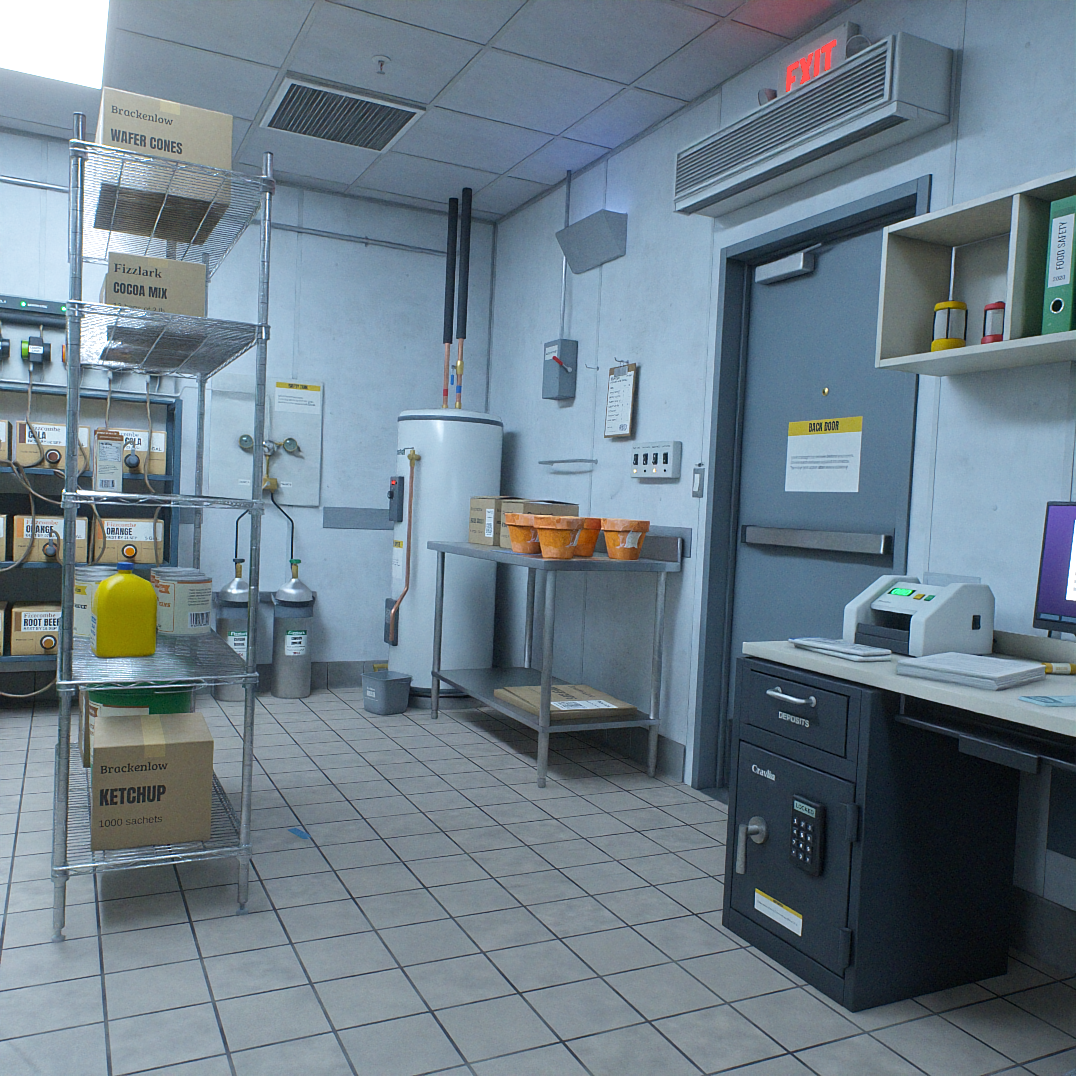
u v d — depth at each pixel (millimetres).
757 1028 2039
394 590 5147
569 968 2261
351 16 3341
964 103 2718
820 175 3224
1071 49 2433
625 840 3150
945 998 2207
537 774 3685
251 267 5090
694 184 3519
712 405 3719
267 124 4291
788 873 2307
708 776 3772
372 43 3531
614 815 3400
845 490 3234
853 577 3192
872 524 3123
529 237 5266
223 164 2615
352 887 2669
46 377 4639
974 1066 1937
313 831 3098
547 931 2451
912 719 2050
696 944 2418
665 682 3985
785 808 2321
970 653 2417
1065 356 2330
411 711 4911
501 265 5599
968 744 1907
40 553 4332
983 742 1877
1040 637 2426
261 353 2404
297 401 5215
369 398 5413
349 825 3169
